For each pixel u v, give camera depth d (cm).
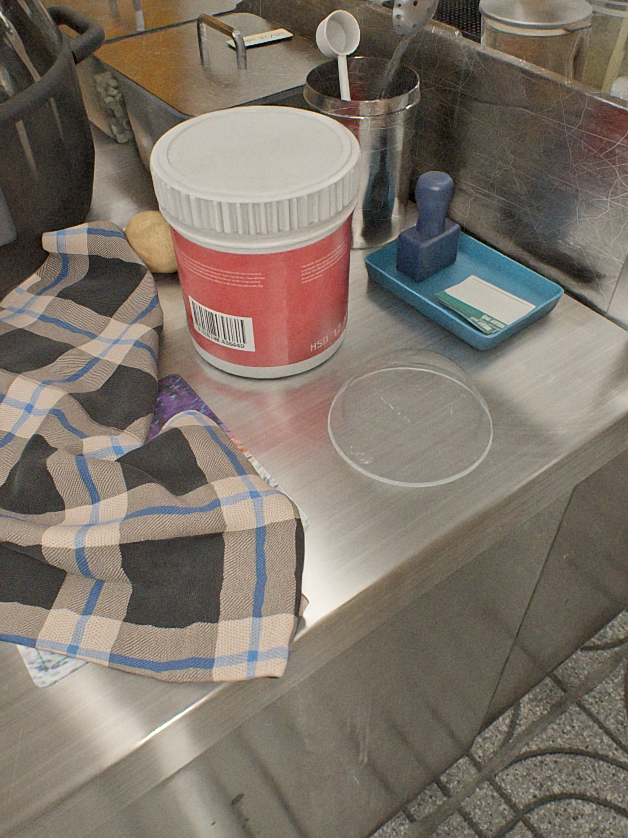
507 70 49.2
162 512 35.2
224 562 35.5
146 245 52.5
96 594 35.6
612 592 101.6
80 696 32.5
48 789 29.8
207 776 47.2
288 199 37.5
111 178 66.3
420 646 58.6
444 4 98.6
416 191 50.3
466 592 57.7
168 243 52.3
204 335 46.2
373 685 57.2
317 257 41.5
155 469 39.2
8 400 43.4
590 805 106.2
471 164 55.7
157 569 35.6
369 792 78.3
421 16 42.4
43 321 50.8
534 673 101.8
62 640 34.0
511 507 41.8
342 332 48.4
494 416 44.5
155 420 44.3
